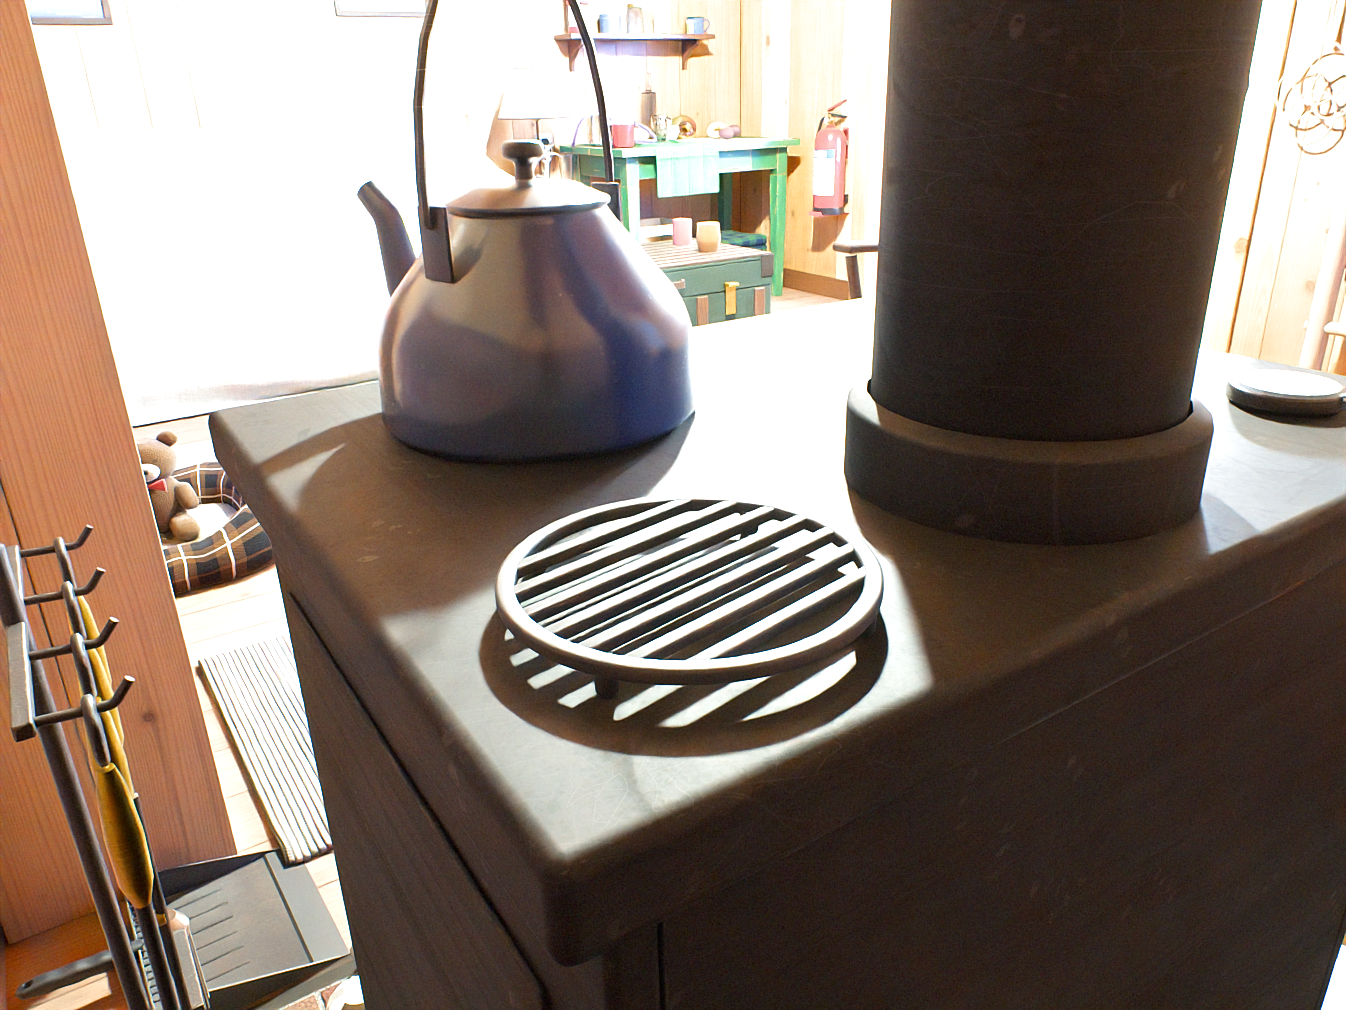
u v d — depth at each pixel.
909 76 0.422
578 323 0.533
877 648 0.361
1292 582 0.463
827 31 4.592
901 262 0.449
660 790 0.291
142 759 1.288
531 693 0.339
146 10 3.698
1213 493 0.486
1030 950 0.454
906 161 0.433
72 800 0.786
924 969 0.405
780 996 0.353
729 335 0.822
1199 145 0.392
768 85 5.020
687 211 5.262
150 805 1.313
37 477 1.122
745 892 0.323
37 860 1.254
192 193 3.766
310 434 0.607
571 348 0.530
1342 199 2.840
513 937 0.382
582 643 0.340
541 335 0.527
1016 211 0.401
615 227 0.577
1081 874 0.458
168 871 1.324
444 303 0.539
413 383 0.549
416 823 0.467
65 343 1.097
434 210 0.529
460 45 4.360
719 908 0.318
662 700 0.334
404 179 4.170
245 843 1.431
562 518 0.478
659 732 0.317
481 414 0.536
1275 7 2.997
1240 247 3.245
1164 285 0.410
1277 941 0.654
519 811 0.285
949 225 0.420
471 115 4.480
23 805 1.224
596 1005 0.315
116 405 1.144
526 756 0.307
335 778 0.655
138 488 1.184
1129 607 0.389
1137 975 0.536
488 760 0.306
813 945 0.355
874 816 0.351
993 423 0.436
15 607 0.722
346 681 0.551
